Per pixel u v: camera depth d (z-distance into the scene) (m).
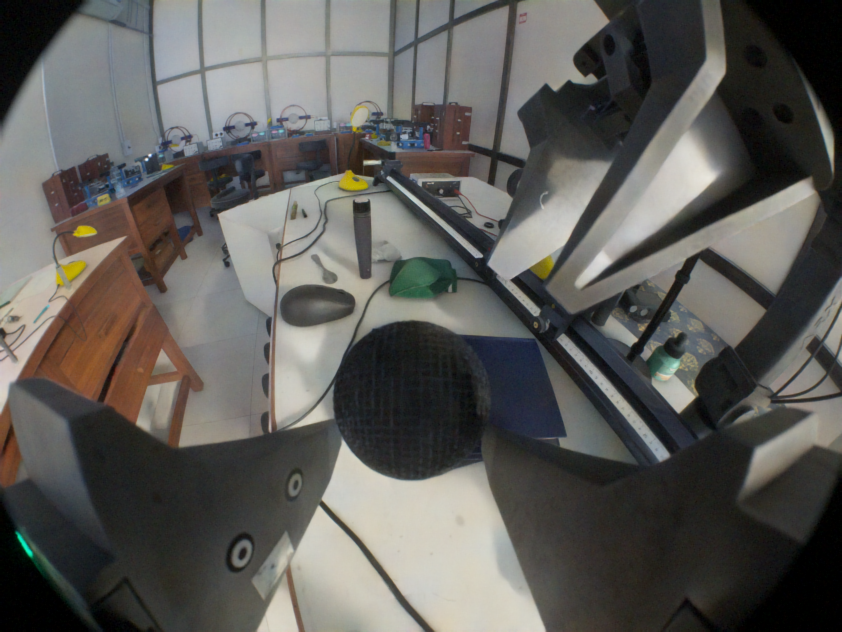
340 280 0.535
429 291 0.488
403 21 2.824
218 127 3.220
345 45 3.125
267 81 3.077
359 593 0.172
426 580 0.185
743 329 0.685
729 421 0.183
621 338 0.438
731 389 0.185
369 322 0.445
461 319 0.460
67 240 1.265
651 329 0.291
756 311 0.625
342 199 0.944
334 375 0.360
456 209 0.897
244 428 1.133
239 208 1.523
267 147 3.276
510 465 0.064
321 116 3.722
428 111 2.312
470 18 1.670
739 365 0.181
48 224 1.076
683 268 0.238
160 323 0.920
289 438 0.059
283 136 3.283
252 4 2.238
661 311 0.274
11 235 0.681
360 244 0.490
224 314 1.744
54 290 0.474
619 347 0.405
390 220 0.789
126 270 0.769
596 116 0.089
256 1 2.228
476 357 0.073
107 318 0.637
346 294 0.462
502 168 1.969
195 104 2.854
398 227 0.749
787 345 0.130
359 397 0.061
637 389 0.256
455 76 2.181
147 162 2.031
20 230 0.769
